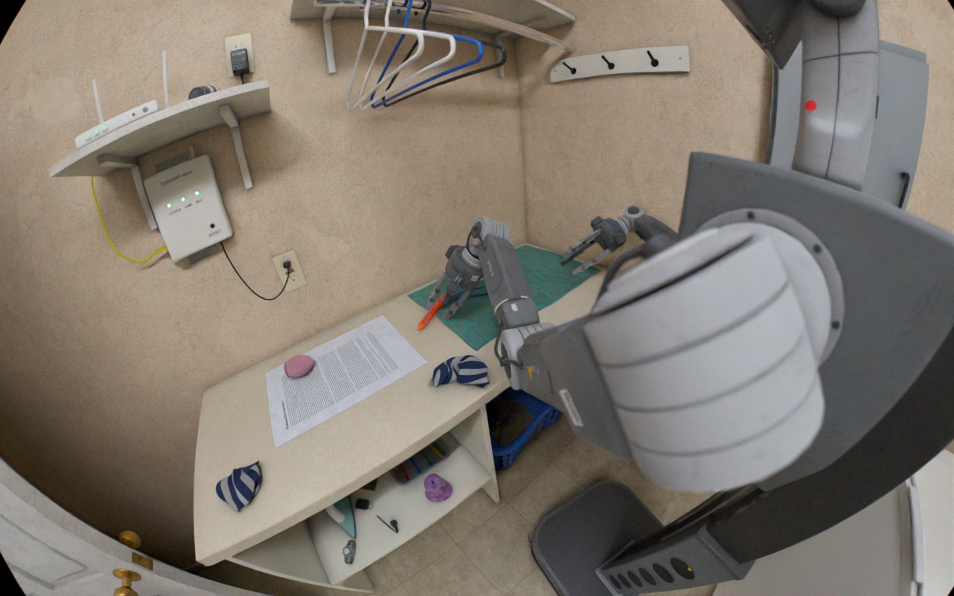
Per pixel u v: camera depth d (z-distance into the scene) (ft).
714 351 0.219
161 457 1.480
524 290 1.627
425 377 2.009
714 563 0.700
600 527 2.383
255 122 1.513
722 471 0.205
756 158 1.532
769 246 0.217
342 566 1.831
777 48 0.368
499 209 3.709
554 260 3.602
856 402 0.214
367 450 1.473
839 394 0.250
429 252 3.222
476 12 1.488
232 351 1.986
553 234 3.832
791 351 0.188
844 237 0.220
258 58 1.271
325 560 1.853
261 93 1.120
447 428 1.702
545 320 2.503
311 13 1.285
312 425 1.613
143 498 1.246
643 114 2.163
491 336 2.360
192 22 0.735
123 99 0.634
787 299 0.200
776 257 0.218
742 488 0.797
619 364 0.325
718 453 0.210
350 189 2.333
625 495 2.659
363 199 2.459
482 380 1.841
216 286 1.742
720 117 1.618
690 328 0.234
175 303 1.489
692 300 0.232
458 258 2.089
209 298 1.718
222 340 1.891
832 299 0.259
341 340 2.460
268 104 1.365
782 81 0.902
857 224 0.193
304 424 1.616
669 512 2.853
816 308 0.237
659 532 1.551
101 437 0.926
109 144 0.517
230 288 1.842
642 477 3.460
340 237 2.444
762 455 0.179
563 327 0.685
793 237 0.306
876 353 0.182
